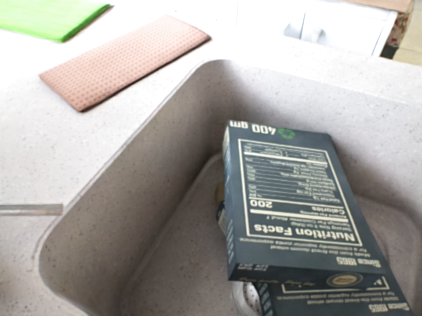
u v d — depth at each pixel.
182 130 0.397
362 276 0.275
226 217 0.317
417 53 1.958
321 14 0.832
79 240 0.282
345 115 0.377
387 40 1.463
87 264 0.301
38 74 0.366
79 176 0.280
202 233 0.426
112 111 0.335
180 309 0.366
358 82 0.357
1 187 0.274
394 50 1.490
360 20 0.800
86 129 0.318
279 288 0.281
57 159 0.293
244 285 0.378
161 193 0.396
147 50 0.398
